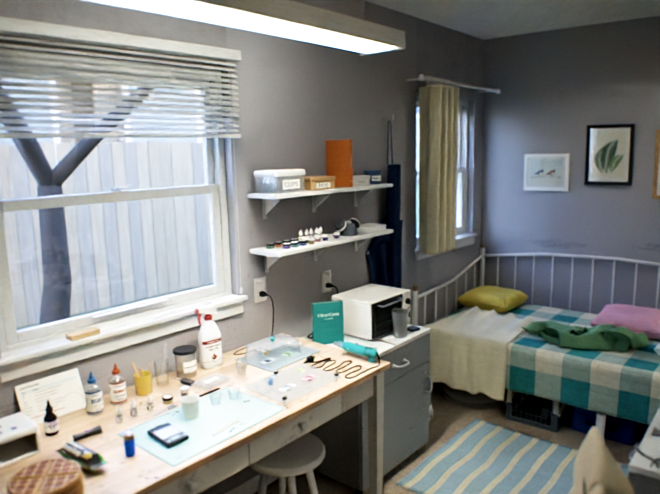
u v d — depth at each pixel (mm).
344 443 2607
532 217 4039
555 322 3284
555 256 3967
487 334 3340
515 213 4119
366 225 3090
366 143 3105
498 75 4052
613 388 2823
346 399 2149
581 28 3631
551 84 3814
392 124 3281
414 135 3473
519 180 4064
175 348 2180
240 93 2393
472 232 4210
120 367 2073
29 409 1791
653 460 1485
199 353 2262
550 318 3677
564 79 3752
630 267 3645
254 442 1788
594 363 2882
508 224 4167
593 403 2907
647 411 2729
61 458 1446
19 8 1685
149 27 2035
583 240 3823
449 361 3441
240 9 1498
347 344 2360
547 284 4034
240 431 1732
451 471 2803
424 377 2917
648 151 3477
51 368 1871
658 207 3485
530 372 3116
